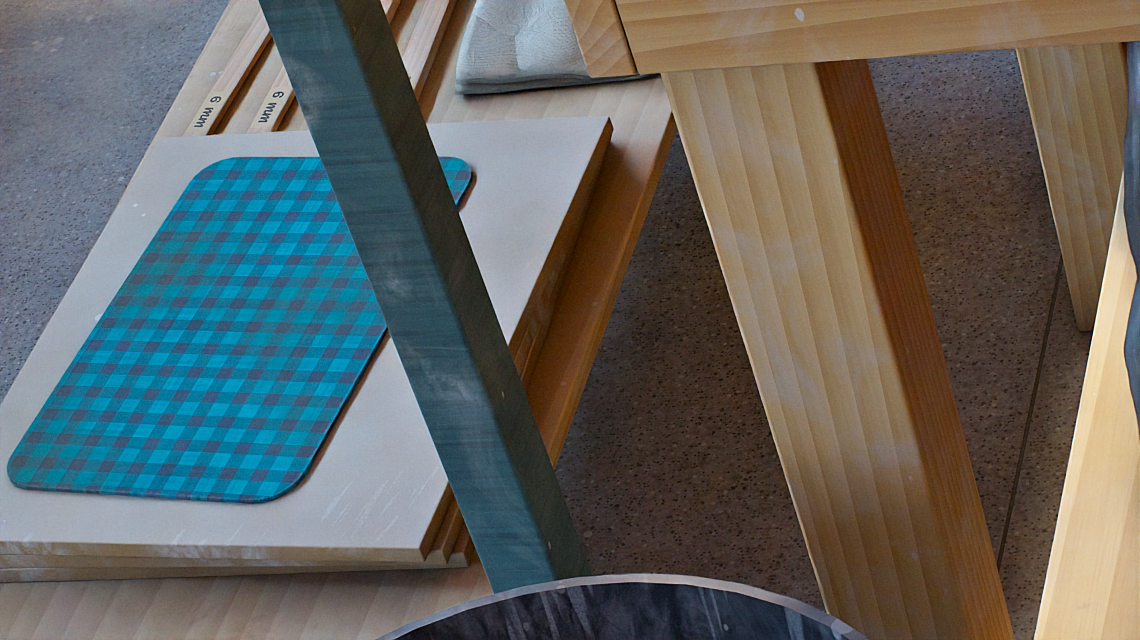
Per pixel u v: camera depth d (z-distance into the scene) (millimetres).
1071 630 1645
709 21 1289
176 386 1951
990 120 2345
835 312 1408
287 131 2146
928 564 1500
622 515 2118
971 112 2359
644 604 1415
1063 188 2052
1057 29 1246
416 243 1491
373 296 1967
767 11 1278
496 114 2157
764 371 1443
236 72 2283
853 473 1472
